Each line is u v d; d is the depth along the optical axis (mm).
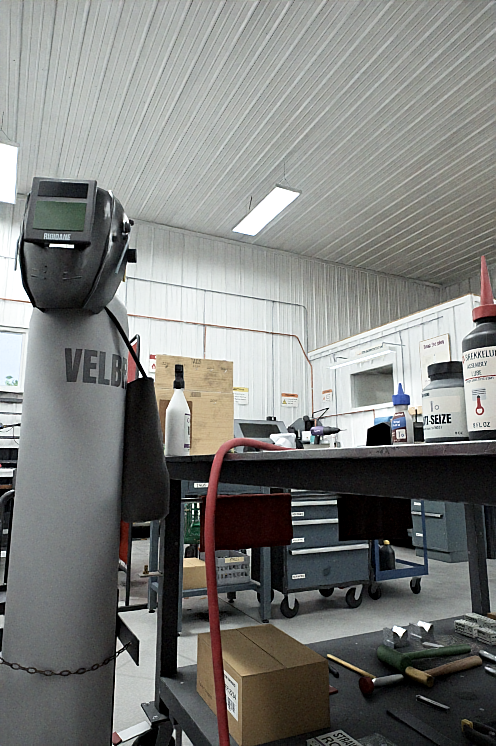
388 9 3805
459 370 511
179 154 5611
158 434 1186
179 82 4559
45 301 983
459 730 1121
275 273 7985
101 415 1095
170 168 5881
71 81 4541
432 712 1202
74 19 3912
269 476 933
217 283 7489
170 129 5193
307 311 8138
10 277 6210
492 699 1270
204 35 4060
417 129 5193
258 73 4453
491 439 445
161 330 6974
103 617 1046
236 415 7269
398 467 634
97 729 1007
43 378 1078
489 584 3744
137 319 6846
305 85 4593
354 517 1873
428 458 592
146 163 5752
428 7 3809
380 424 843
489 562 4593
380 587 3648
